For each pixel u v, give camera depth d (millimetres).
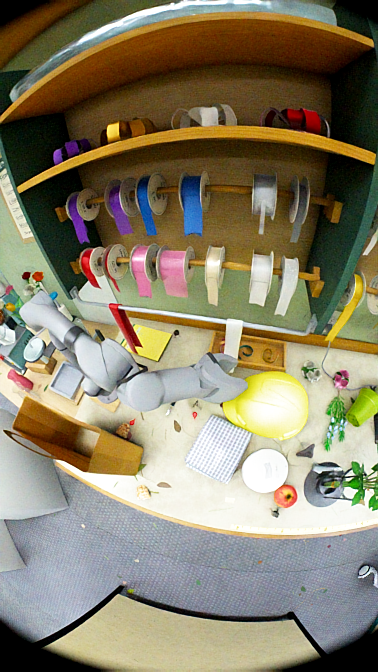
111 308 570
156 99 273
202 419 643
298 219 321
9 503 535
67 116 300
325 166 308
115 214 410
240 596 489
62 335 300
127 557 759
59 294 1023
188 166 407
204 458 507
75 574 560
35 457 1066
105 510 1015
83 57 82
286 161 335
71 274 554
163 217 538
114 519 971
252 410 525
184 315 519
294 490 408
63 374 890
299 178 355
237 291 698
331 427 533
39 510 742
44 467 1088
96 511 1001
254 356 771
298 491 441
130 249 657
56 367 938
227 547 812
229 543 832
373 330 621
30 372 924
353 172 203
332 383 659
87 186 491
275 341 774
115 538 863
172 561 754
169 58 146
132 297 874
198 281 712
